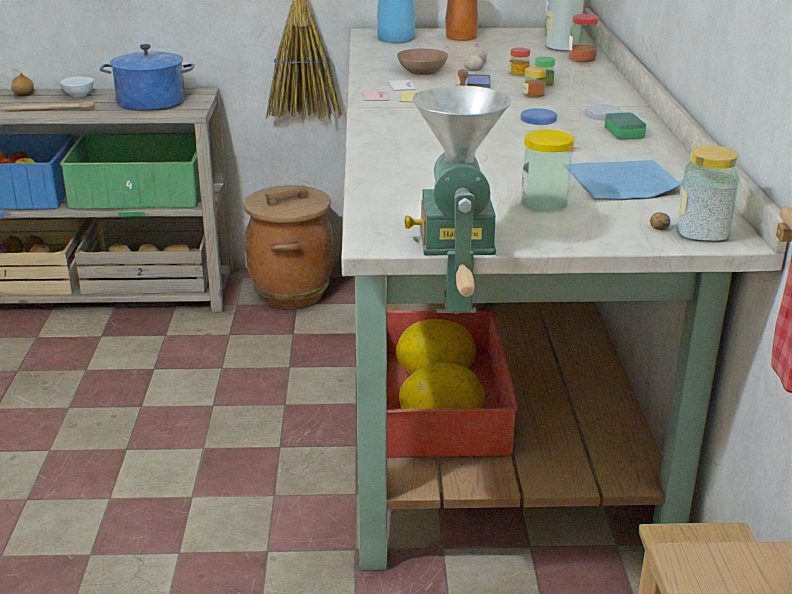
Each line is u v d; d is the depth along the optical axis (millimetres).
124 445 2666
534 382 2583
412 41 3058
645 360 2620
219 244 3568
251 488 2509
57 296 3284
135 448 2655
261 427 2741
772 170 1790
